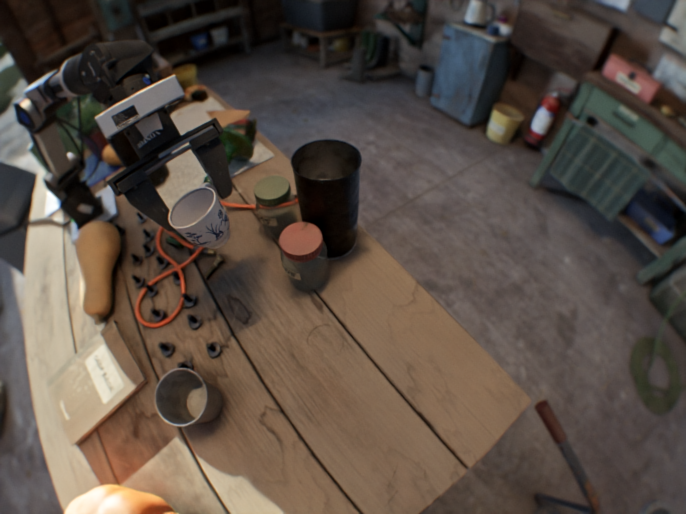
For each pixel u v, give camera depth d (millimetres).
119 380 396
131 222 610
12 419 901
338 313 486
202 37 2764
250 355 446
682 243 997
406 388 416
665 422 868
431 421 386
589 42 1077
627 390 1007
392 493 330
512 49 1531
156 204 297
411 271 1424
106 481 311
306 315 485
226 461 353
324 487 337
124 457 339
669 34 671
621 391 1010
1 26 1268
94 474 314
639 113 921
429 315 481
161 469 336
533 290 1348
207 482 334
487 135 2105
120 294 504
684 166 840
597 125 1503
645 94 941
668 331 1145
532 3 1186
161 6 2161
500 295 1340
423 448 365
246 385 419
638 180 1059
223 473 343
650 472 750
